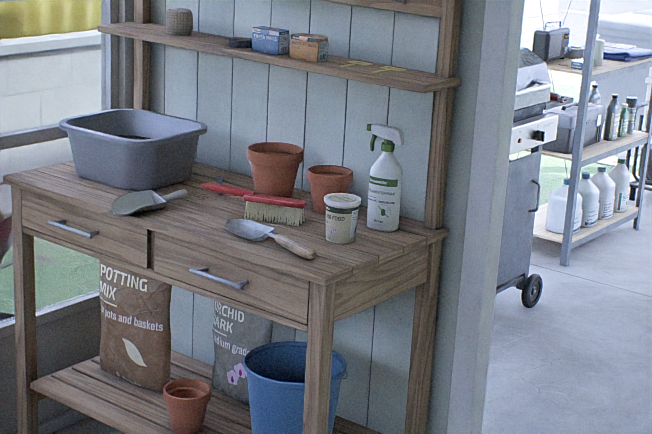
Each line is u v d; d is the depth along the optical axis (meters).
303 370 3.198
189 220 2.958
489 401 4.115
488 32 2.812
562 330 4.784
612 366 4.462
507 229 4.727
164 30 3.386
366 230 2.954
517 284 5.014
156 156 3.163
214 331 3.384
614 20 7.641
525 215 4.829
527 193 4.799
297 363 3.197
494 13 2.792
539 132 4.628
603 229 5.826
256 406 3.025
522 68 4.614
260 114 3.344
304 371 3.198
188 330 3.715
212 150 3.490
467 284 2.997
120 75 3.620
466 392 3.067
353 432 3.240
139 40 3.510
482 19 2.842
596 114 5.669
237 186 3.282
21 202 3.269
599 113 5.697
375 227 2.954
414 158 3.048
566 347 4.616
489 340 3.060
